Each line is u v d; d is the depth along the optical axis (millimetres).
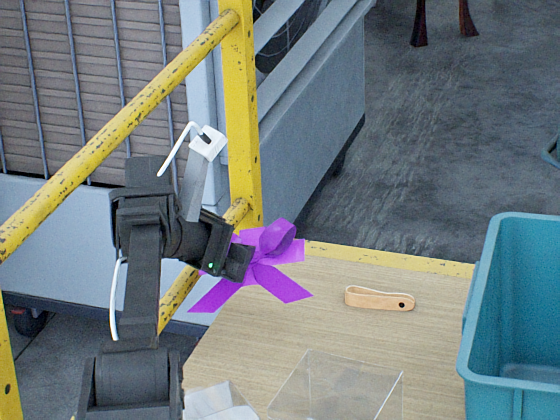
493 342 1536
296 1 2990
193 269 1736
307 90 3112
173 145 2766
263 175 3076
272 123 2914
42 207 1295
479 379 1270
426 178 3913
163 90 1546
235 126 1849
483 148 4075
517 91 4447
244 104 1826
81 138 2862
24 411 2983
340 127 3690
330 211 3756
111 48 2720
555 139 2517
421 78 4576
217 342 1721
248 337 1728
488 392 1282
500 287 1583
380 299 1767
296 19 3398
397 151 4079
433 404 1586
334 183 3907
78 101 2793
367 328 1736
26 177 2943
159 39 2670
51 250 3006
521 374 1625
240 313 1779
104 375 1096
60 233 2971
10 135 2926
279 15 2907
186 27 2593
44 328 3281
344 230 3657
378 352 1687
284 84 2970
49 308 3099
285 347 1705
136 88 2748
